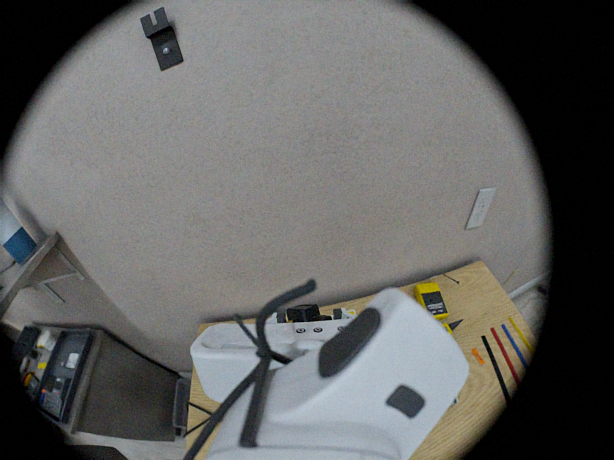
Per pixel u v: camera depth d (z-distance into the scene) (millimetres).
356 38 156
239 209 326
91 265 393
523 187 279
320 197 318
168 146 246
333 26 148
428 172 282
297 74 194
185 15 130
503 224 366
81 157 227
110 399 523
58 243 338
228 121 233
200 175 282
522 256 497
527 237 414
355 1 121
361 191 311
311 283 79
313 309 229
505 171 259
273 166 281
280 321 226
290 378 73
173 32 141
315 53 175
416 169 280
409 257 427
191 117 223
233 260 401
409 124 230
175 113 216
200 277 431
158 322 574
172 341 677
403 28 136
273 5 132
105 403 492
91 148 222
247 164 276
